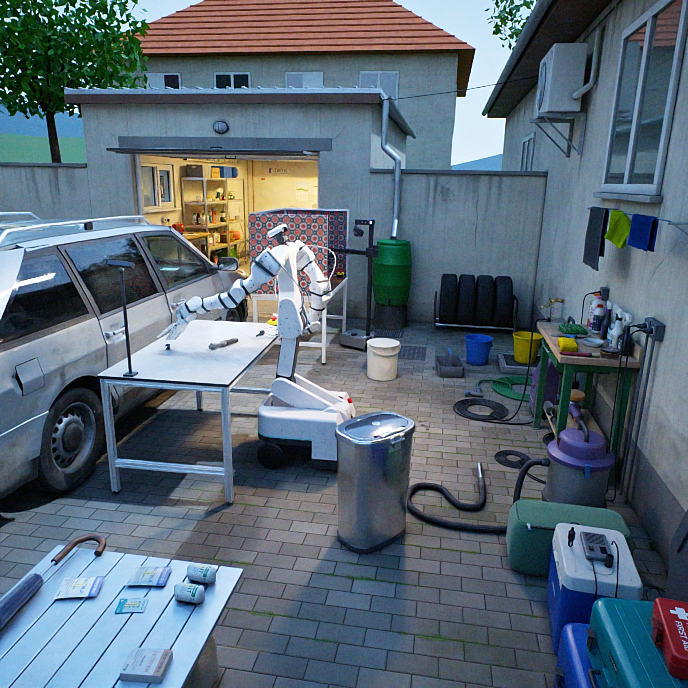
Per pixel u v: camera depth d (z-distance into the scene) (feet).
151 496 10.918
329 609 8.139
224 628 7.755
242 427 14.027
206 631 4.695
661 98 10.723
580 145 16.858
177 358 11.310
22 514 10.254
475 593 8.517
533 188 22.724
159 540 9.602
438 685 6.946
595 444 9.967
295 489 11.271
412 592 8.510
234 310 19.231
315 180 43.389
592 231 12.541
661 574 9.021
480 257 23.783
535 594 8.523
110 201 25.782
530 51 20.557
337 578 8.776
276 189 44.058
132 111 24.516
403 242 22.794
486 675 7.101
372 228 19.476
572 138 18.367
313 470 12.023
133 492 11.043
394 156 22.919
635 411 10.818
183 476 11.672
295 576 8.801
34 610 4.882
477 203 23.225
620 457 11.759
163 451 12.717
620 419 11.310
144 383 10.237
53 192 26.115
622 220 10.602
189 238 30.337
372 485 9.008
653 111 11.103
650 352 10.173
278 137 23.809
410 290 24.640
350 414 12.385
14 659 4.386
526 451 13.080
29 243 10.635
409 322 24.860
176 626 4.741
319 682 6.953
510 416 15.031
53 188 26.062
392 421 9.447
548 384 14.563
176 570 5.416
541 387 13.997
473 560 9.261
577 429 10.520
